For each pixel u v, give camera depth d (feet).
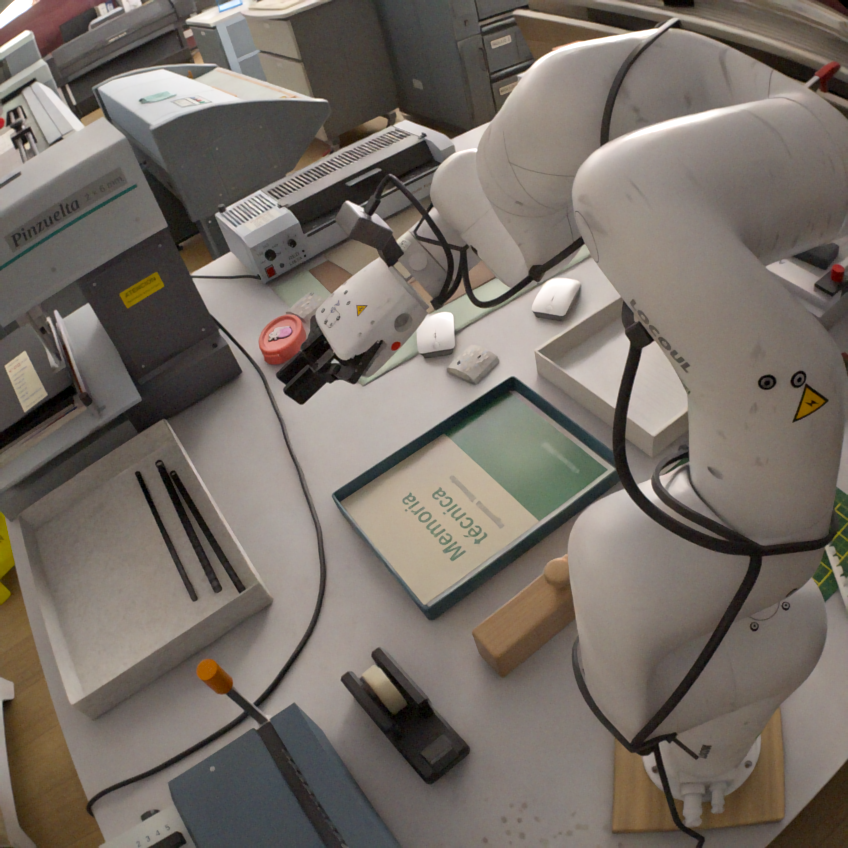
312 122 7.746
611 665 1.246
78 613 3.082
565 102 1.179
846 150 0.956
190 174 7.269
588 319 3.512
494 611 2.705
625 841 2.018
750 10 6.337
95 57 16.623
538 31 7.922
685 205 0.885
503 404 3.381
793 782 1.990
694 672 1.187
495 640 2.410
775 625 1.346
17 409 3.423
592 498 2.921
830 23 5.584
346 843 1.916
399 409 3.557
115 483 3.625
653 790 2.069
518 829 2.127
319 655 2.726
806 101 0.993
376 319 2.318
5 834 4.568
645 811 2.027
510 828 2.135
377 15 11.655
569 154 1.243
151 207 3.271
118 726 2.654
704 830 1.973
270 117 7.423
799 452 1.000
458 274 2.248
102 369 3.755
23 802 5.388
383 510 3.103
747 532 1.133
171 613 2.986
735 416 1.000
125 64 17.846
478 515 2.980
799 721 2.129
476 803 2.217
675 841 1.974
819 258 3.307
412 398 3.591
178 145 7.006
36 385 3.525
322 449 3.482
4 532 6.966
